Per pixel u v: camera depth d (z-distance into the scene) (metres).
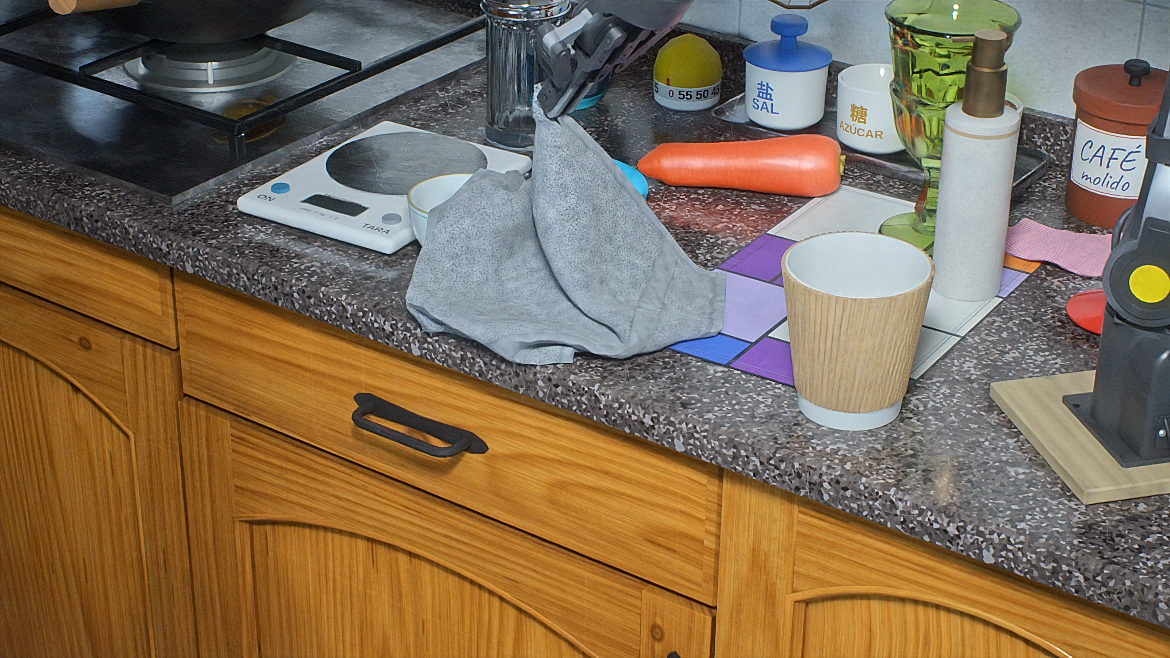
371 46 2.136
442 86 2.063
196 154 1.886
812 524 1.493
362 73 1.981
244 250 1.731
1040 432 1.462
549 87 1.566
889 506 1.420
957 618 1.461
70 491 2.017
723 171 1.827
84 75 1.959
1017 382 1.525
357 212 1.756
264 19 1.963
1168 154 1.361
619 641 1.649
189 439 1.873
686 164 1.832
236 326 1.778
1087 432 1.463
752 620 1.560
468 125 1.975
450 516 1.710
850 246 1.509
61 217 1.828
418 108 2.011
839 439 1.475
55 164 1.880
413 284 1.608
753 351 1.586
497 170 1.837
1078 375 1.536
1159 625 1.331
